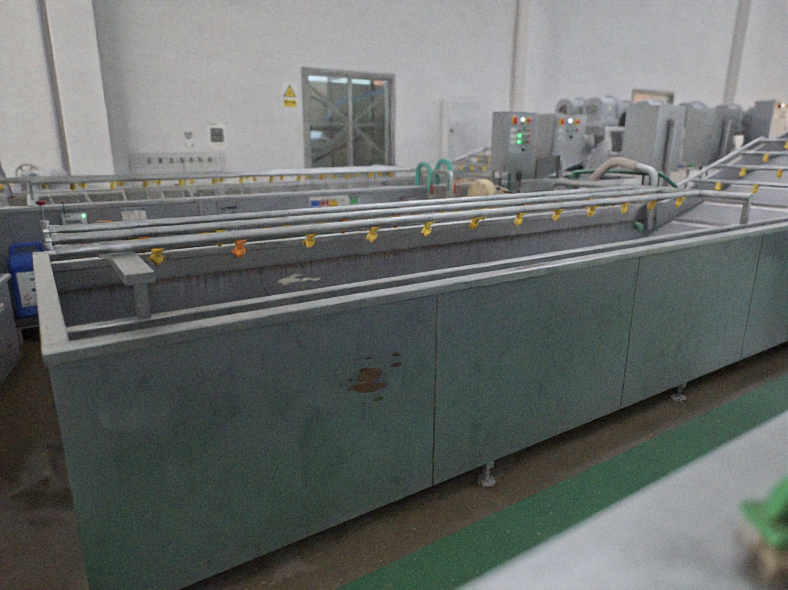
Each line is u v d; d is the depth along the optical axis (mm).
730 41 11831
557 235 3526
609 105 6771
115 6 5725
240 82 6572
